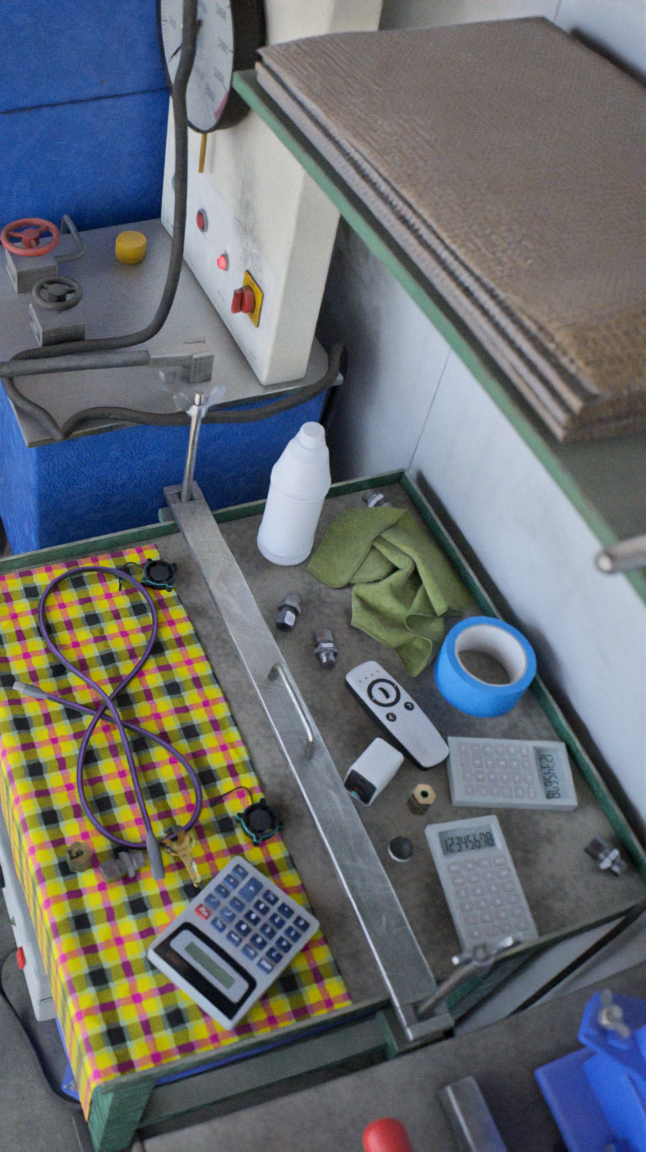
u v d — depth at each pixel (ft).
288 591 4.040
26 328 4.539
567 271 1.990
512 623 3.905
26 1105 4.992
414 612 3.863
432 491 4.305
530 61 2.611
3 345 4.473
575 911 3.162
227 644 3.897
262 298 4.026
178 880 3.320
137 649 3.897
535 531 3.646
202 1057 2.898
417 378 4.234
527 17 2.795
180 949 3.096
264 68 2.735
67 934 3.215
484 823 3.335
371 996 3.045
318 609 3.979
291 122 2.648
